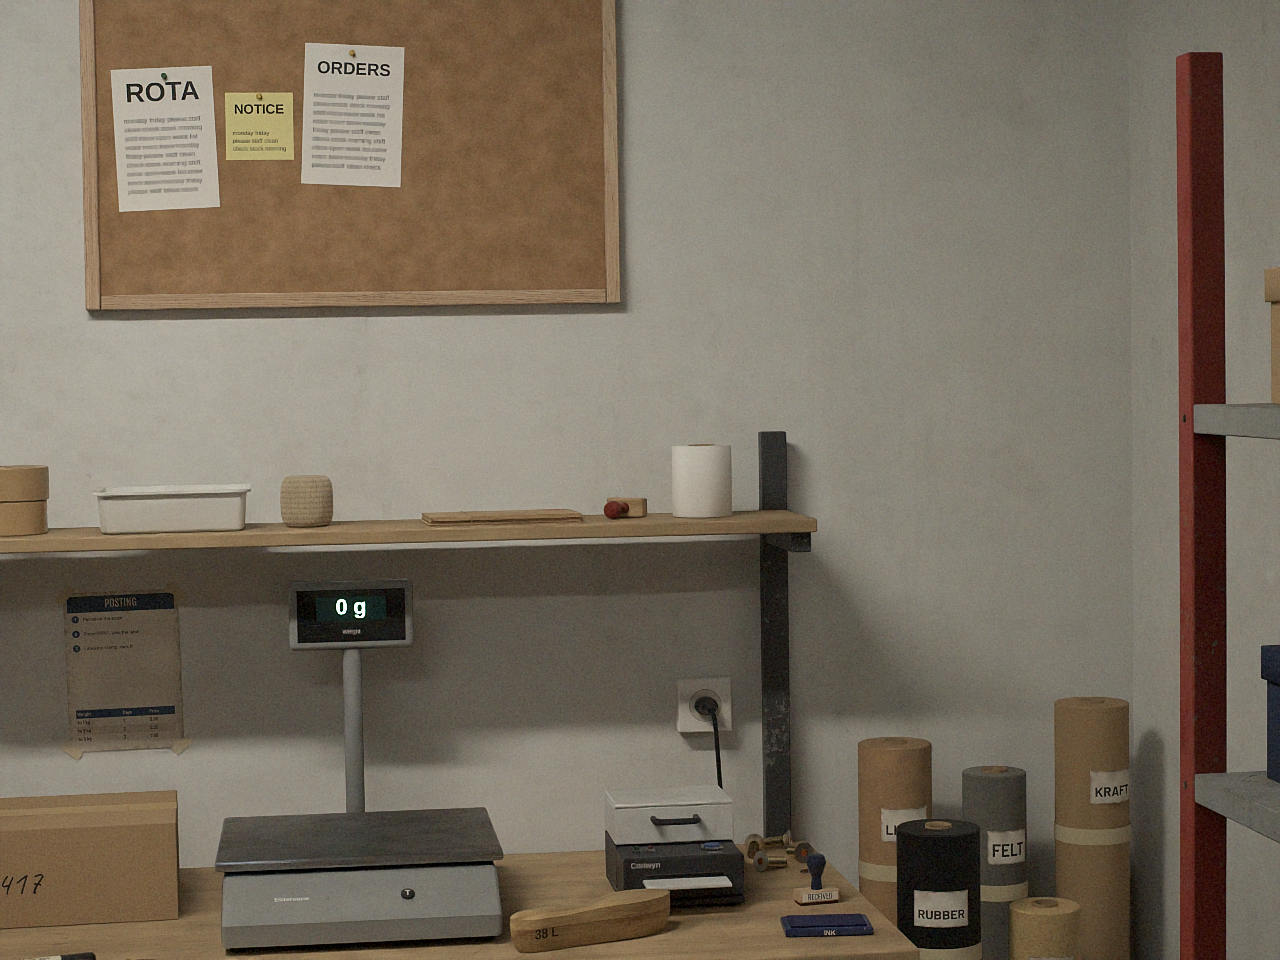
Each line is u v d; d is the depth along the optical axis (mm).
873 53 3545
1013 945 3223
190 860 3450
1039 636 3623
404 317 3460
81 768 3421
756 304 3536
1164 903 3528
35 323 3384
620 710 3533
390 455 3466
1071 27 3588
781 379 3546
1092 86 3597
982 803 3431
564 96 3465
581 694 3523
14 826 3080
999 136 3579
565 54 3463
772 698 3521
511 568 3500
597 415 3508
